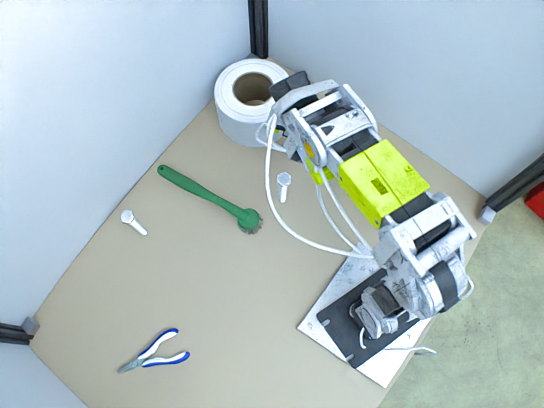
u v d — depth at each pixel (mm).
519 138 635
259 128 595
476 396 1450
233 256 804
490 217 804
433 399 1456
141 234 805
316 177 524
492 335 1532
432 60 639
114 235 815
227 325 763
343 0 652
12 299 657
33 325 725
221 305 775
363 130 466
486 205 816
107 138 669
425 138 830
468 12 504
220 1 692
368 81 801
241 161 867
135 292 780
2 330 623
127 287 782
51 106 505
